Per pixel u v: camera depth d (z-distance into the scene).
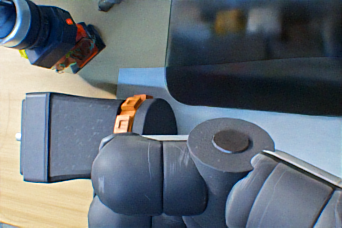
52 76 0.277
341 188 0.072
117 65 0.251
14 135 0.292
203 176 0.082
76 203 0.262
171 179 0.082
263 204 0.074
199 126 0.091
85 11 0.265
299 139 0.197
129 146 0.085
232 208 0.079
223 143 0.084
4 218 0.293
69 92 0.269
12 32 0.200
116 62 0.252
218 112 0.217
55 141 0.207
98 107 0.198
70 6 0.272
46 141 0.208
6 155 0.295
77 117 0.203
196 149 0.083
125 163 0.083
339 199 0.070
